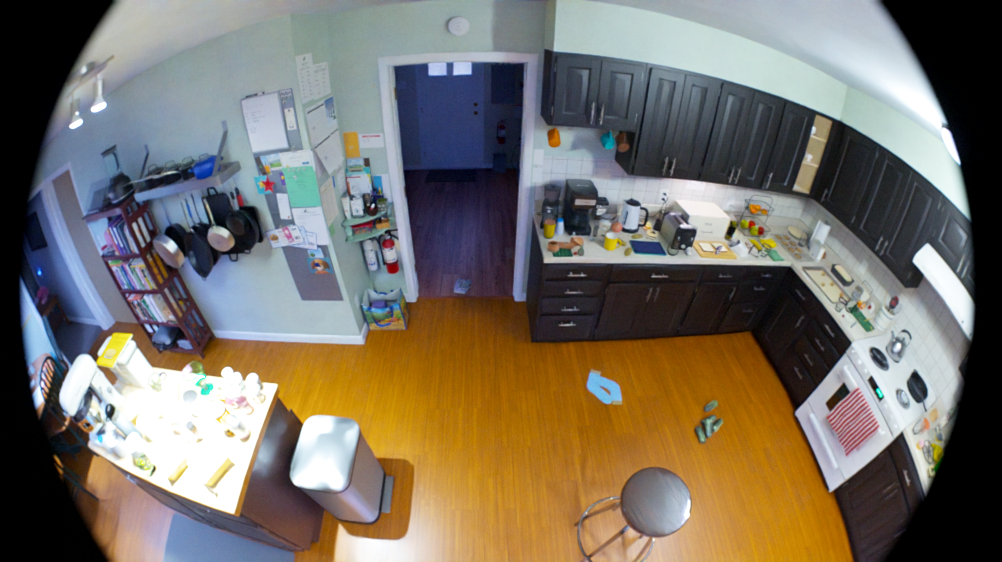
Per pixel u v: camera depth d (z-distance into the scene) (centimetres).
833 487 158.6
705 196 269.6
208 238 189.6
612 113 199.4
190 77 143.8
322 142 197.8
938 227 102.6
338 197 234.7
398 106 518.7
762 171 221.8
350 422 164.1
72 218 188.9
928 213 111.1
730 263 235.4
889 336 165.7
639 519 115.4
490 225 440.6
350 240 250.4
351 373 263.7
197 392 135.9
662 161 218.4
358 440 161.3
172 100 149.5
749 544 154.6
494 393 255.3
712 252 237.2
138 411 113.7
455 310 322.5
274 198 201.4
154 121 154.5
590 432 230.1
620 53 172.6
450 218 453.2
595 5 155.5
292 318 269.3
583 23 162.4
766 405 236.5
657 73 181.6
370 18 182.0
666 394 252.3
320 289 249.7
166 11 43.9
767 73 170.5
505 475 206.5
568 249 236.1
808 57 124.9
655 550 163.6
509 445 223.1
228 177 174.9
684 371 268.8
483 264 377.3
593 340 296.1
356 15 179.5
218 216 203.2
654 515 116.0
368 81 208.8
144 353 254.0
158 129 158.8
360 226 251.9
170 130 161.6
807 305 219.9
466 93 512.6
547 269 236.8
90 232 203.8
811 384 209.0
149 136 160.0
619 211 276.6
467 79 498.3
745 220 270.1
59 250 198.6
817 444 187.4
